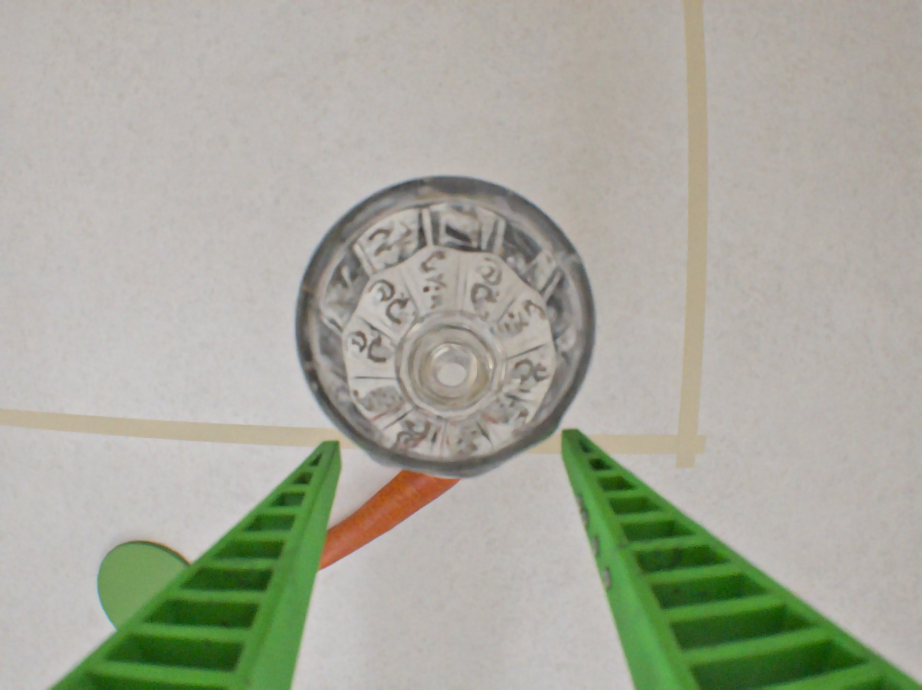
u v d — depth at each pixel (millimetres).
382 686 467
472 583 455
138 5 408
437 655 463
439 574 454
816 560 450
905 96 406
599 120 415
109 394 443
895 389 433
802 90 408
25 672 478
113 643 85
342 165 421
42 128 420
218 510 452
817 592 453
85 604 466
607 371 435
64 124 419
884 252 421
